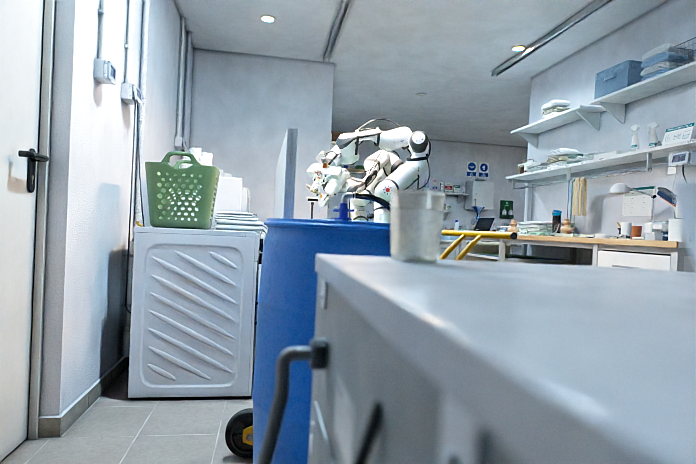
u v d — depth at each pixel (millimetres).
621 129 3700
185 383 2331
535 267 616
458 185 8528
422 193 585
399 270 448
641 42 3537
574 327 199
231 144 4708
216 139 4683
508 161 8829
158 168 2305
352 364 380
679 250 2279
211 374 2351
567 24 3658
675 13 3248
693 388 121
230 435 1761
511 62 4493
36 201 1838
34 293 1839
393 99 6096
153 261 2295
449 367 176
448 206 8471
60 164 1864
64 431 1915
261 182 4764
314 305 1317
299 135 4817
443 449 179
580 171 4077
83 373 2120
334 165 2656
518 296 295
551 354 149
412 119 7131
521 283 383
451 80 5234
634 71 3355
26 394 1827
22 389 1794
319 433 529
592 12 3460
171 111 3740
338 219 1381
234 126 4709
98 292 2267
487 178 8767
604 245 2784
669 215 3224
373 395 306
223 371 2361
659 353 159
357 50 4485
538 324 201
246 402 2342
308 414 1318
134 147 2762
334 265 480
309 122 4832
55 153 1860
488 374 146
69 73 1863
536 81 4922
